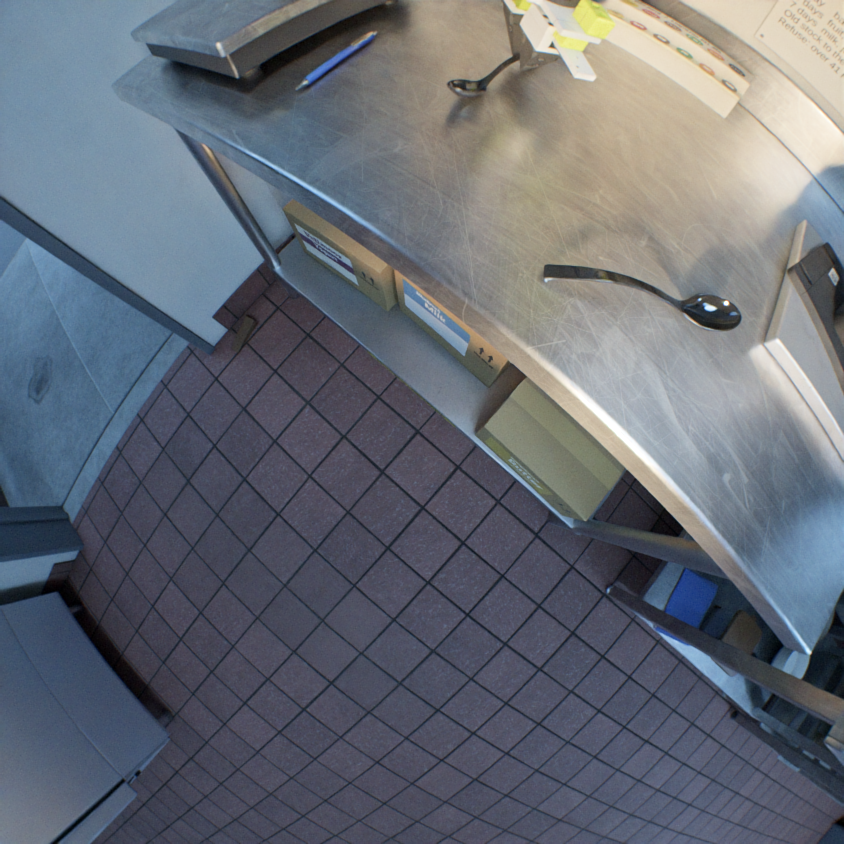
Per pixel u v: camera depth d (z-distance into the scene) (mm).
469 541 1084
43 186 349
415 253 247
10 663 545
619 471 760
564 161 261
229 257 929
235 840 907
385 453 1112
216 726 990
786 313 229
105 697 780
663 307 245
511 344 249
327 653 1038
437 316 794
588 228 252
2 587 698
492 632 1052
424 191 254
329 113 267
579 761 985
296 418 1122
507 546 1082
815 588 218
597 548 1082
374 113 266
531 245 249
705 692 1010
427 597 1063
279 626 1045
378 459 1110
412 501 1096
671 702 1010
